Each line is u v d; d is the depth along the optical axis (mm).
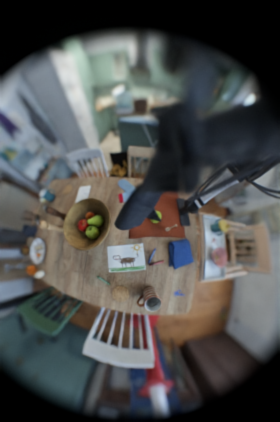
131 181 537
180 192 102
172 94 1061
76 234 396
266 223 527
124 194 504
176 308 317
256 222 619
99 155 553
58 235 447
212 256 351
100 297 349
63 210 496
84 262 402
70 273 384
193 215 458
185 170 67
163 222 451
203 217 433
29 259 400
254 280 526
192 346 524
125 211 226
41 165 952
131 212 224
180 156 59
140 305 271
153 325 788
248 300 496
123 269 390
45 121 624
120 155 1293
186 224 433
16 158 496
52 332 187
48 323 224
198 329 695
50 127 801
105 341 714
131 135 1123
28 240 441
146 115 770
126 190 512
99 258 408
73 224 402
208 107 1029
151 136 1089
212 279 333
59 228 414
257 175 74
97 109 1149
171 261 388
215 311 755
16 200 558
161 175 102
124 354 189
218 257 358
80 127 960
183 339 667
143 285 365
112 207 486
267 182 468
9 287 546
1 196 393
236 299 696
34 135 637
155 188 131
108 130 2131
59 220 476
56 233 451
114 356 175
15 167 537
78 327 757
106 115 1605
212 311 764
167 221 452
